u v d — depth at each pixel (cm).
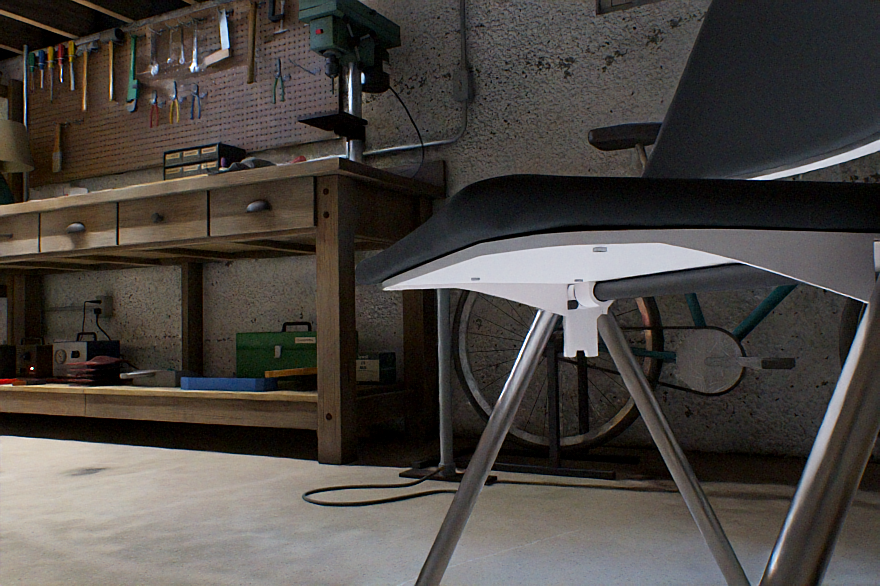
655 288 71.1
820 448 39.1
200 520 166.6
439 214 42.2
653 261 59.2
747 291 234.0
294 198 238.1
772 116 75.6
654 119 249.4
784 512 163.8
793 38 77.5
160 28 354.6
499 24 277.0
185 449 265.7
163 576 129.4
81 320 379.1
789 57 76.8
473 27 282.2
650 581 122.0
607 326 91.7
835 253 43.4
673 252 52.2
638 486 191.8
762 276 55.7
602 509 169.1
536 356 89.5
